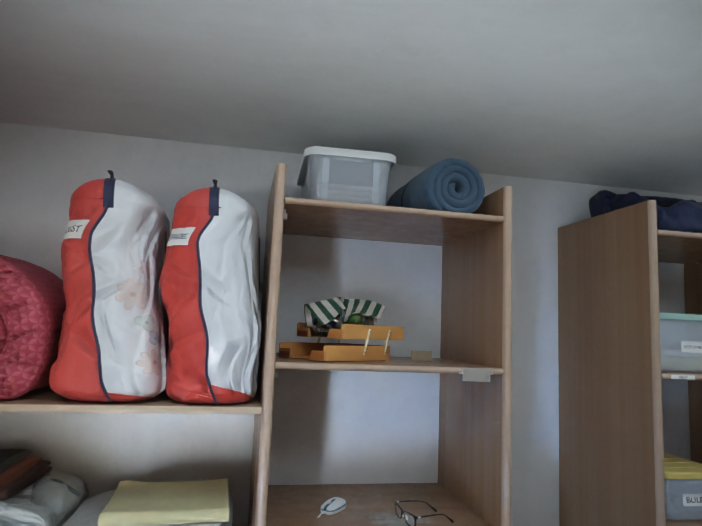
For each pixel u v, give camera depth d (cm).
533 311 209.1
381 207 149.2
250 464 181.7
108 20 114.7
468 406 172.3
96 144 183.4
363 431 190.6
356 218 160.5
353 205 147.6
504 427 149.2
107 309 131.6
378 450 191.0
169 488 150.6
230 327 136.0
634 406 166.5
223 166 191.2
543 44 116.8
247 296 140.9
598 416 182.7
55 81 145.4
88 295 131.4
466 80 134.9
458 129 167.4
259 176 193.4
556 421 205.9
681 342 171.5
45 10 111.9
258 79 139.2
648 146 175.1
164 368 138.8
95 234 133.2
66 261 132.8
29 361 129.8
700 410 211.3
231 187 191.0
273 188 153.7
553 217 215.5
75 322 130.6
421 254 202.5
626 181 214.4
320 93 145.9
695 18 105.2
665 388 217.0
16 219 175.7
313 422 187.5
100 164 182.9
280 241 142.4
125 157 184.8
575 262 201.0
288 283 191.2
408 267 200.9
